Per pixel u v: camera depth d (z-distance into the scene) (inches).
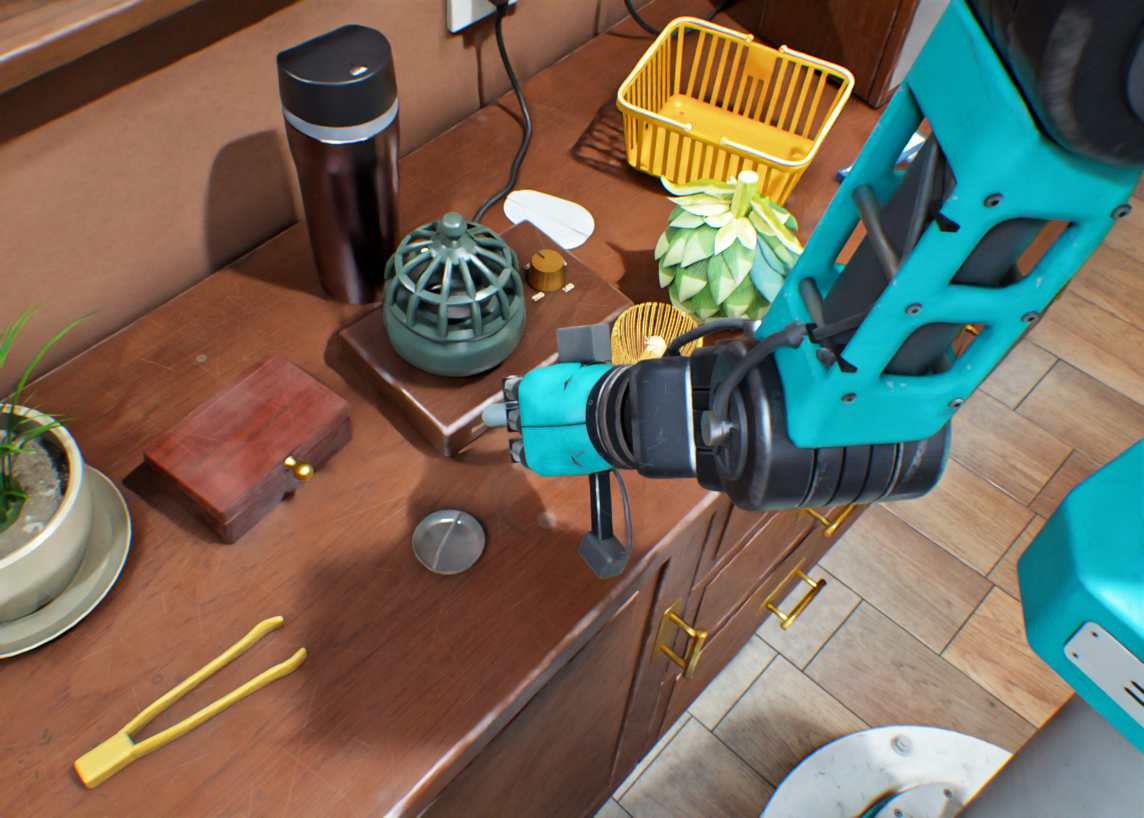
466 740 27.48
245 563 29.98
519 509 31.46
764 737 59.19
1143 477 26.06
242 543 30.33
